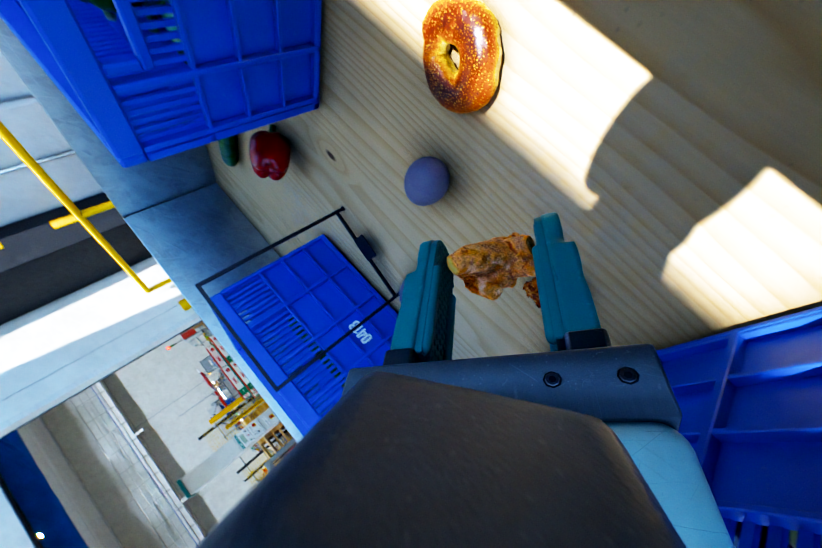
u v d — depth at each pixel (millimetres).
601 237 352
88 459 18258
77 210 1984
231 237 1189
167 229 1135
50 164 2387
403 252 633
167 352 21664
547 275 128
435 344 141
